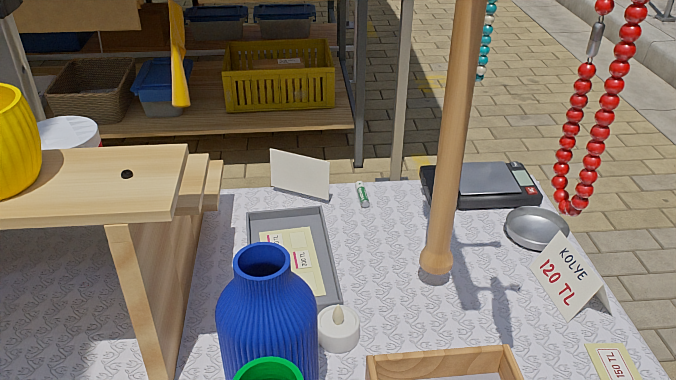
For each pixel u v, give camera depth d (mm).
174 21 1684
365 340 497
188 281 542
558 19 3536
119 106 2001
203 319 517
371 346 492
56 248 599
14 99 352
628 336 501
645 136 2312
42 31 1743
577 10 3572
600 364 475
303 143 2263
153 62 2166
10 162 348
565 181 340
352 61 2962
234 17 2677
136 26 1759
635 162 2146
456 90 433
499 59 2984
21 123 351
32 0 1698
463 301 536
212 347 491
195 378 465
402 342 495
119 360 480
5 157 344
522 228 624
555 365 476
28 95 644
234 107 2077
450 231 514
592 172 306
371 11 3647
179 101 1744
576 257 525
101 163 399
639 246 1747
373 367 433
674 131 2348
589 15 3432
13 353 486
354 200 669
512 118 2440
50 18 1726
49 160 403
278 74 2018
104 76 2239
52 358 482
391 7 3717
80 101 1955
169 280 463
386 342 496
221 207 658
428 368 450
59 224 354
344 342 477
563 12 3634
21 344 494
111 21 1746
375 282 557
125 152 412
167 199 364
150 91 1969
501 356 452
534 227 625
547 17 3564
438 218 503
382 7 3717
